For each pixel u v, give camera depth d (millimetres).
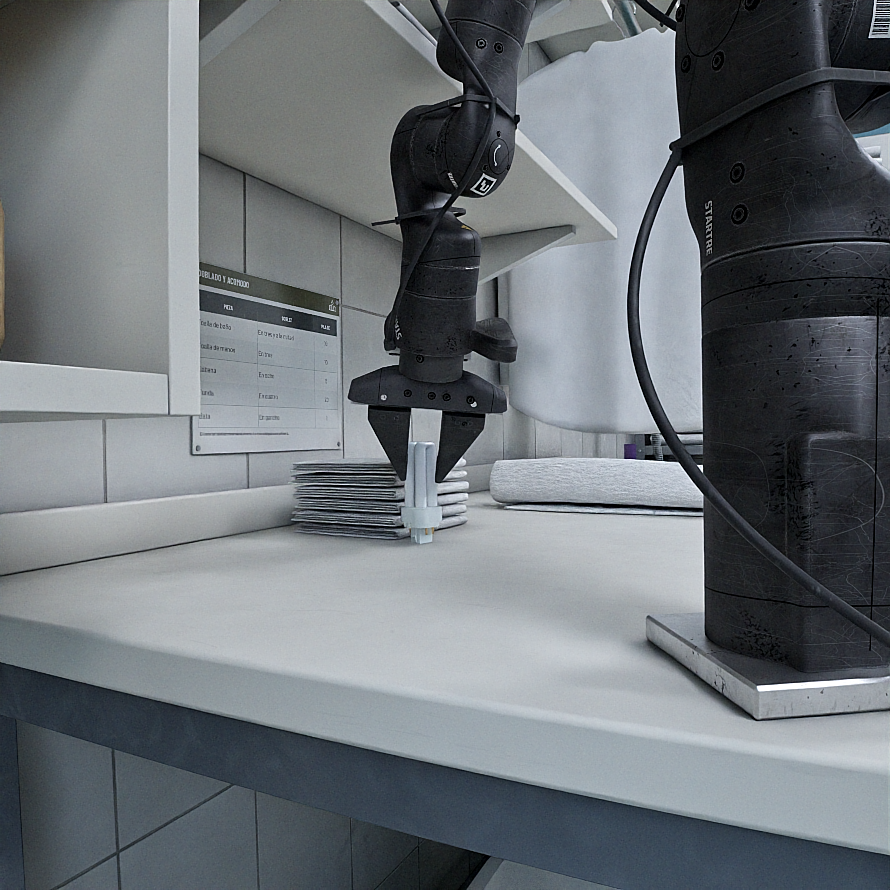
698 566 586
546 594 494
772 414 296
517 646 373
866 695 272
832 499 282
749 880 273
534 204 1008
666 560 616
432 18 1180
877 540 284
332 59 607
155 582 550
